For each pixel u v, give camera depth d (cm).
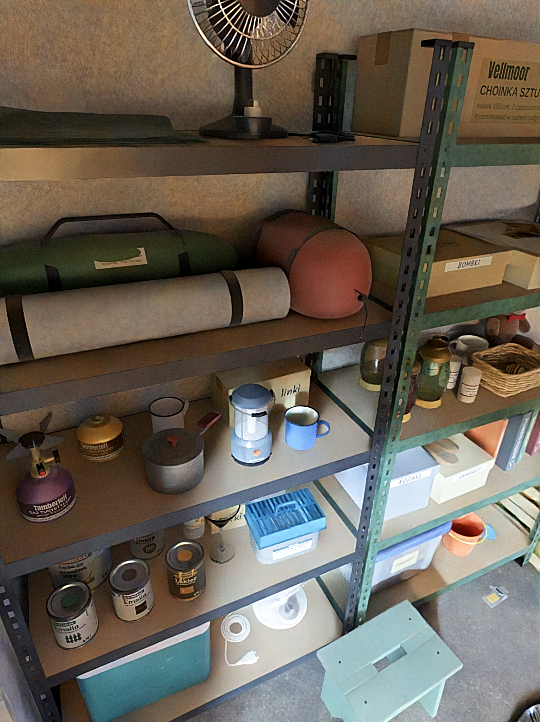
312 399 141.0
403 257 97.0
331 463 116.6
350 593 148.7
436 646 143.9
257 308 94.6
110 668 124.7
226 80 107.1
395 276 119.7
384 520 149.9
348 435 126.2
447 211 152.1
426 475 147.0
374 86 108.6
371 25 115.6
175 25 98.3
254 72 108.9
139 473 111.2
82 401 126.8
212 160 72.2
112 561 133.9
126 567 119.2
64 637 110.0
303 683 158.8
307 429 117.3
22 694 107.1
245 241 126.5
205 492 106.4
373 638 145.5
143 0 94.1
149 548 133.0
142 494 105.3
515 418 163.5
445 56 81.1
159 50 99.0
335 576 180.2
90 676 122.9
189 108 106.4
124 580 116.0
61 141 67.6
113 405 131.3
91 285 93.9
